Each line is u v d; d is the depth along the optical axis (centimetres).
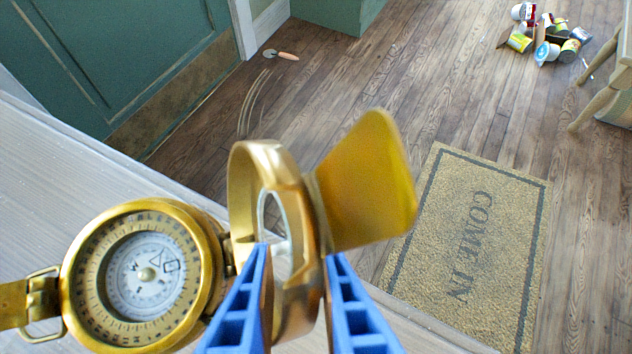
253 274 9.6
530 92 164.4
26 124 33.3
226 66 166.7
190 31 137.5
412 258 119.2
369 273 117.2
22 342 23.1
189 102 153.3
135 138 133.7
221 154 143.9
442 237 123.3
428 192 133.3
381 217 5.6
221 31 153.2
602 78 169.9
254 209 12.8
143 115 132.5
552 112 157.5
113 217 13.0
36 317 11.6
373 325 7.2
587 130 151.8
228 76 169.4
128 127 128.4
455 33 188.7
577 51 172.1
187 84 147.4
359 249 121.8
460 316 109.2
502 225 126.2
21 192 29.3
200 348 6.6
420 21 194.5
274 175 8.3
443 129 151.8
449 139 148.7
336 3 176.4
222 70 165.1
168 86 138.0
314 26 191.5
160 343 11.8
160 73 133.4
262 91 163.9
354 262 119.3
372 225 6.0
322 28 190.6
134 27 114.4
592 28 191.7
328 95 162.7
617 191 135.1
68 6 93.9
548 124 153.6
